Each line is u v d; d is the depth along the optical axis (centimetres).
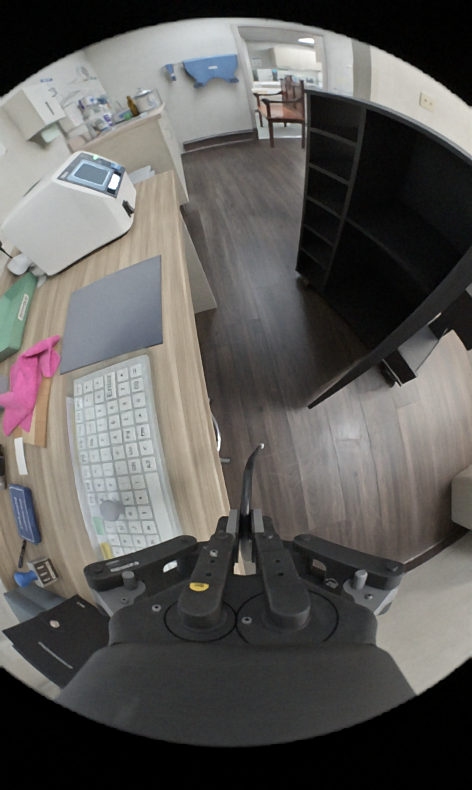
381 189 48.9
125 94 74.3
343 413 94.2
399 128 21.1
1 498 28.0
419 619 26.4
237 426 100.2
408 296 92.5
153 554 7.8
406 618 31.5
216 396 104.9
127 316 30.8
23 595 15.9
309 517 85.5
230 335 111.1
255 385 103.4
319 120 31.6
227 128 158.4
